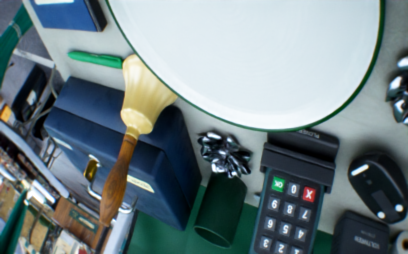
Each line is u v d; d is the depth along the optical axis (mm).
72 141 411
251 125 325
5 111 4511
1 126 1596
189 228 691
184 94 340
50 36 411
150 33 299
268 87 281
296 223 306
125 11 287
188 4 250
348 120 272
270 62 257
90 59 388
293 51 236
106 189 304
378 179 260
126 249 699
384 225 373
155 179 361
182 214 471
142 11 279
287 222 309
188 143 442
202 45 280
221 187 465
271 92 284
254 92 296
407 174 278
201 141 414
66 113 436
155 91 341
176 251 677
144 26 294
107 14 318
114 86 436
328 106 254
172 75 333
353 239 371
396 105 214
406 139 245
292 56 240
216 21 251
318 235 625
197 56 295
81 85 459
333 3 185
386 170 248
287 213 308
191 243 675
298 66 245
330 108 252
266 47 247
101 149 389
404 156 262
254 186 473
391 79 210
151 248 689
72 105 442
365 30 185
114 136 395
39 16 354
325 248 607
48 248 8133
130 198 493
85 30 334
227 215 449
